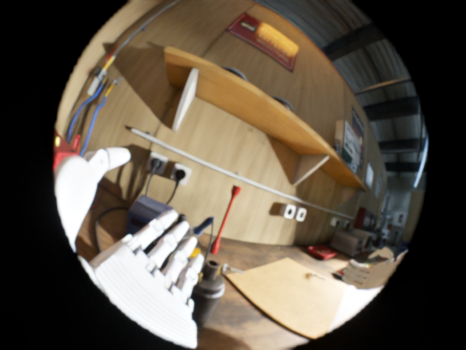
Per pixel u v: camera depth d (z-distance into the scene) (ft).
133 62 1.305
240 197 1.938
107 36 0.728
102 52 0.896
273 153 2.156
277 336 0.284
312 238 2.592
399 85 4.641
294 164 2.324
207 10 1.712
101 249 0.416
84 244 0.294
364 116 4.229
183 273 0.325
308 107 2.530
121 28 0.917
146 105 1.457
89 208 0.625
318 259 1.715
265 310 0.555
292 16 6.309
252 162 2.015
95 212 0.674
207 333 0.271
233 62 1.925
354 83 9.221
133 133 1.397
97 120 1.129
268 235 2.118
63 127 0.649
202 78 1.252
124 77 1.273
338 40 6.212
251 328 0.371
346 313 0.306
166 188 1.566
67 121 0.735
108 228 0.663
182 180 1.505
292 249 2.057
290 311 0.536
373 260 1.174
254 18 2.116
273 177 2.150
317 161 1.935
